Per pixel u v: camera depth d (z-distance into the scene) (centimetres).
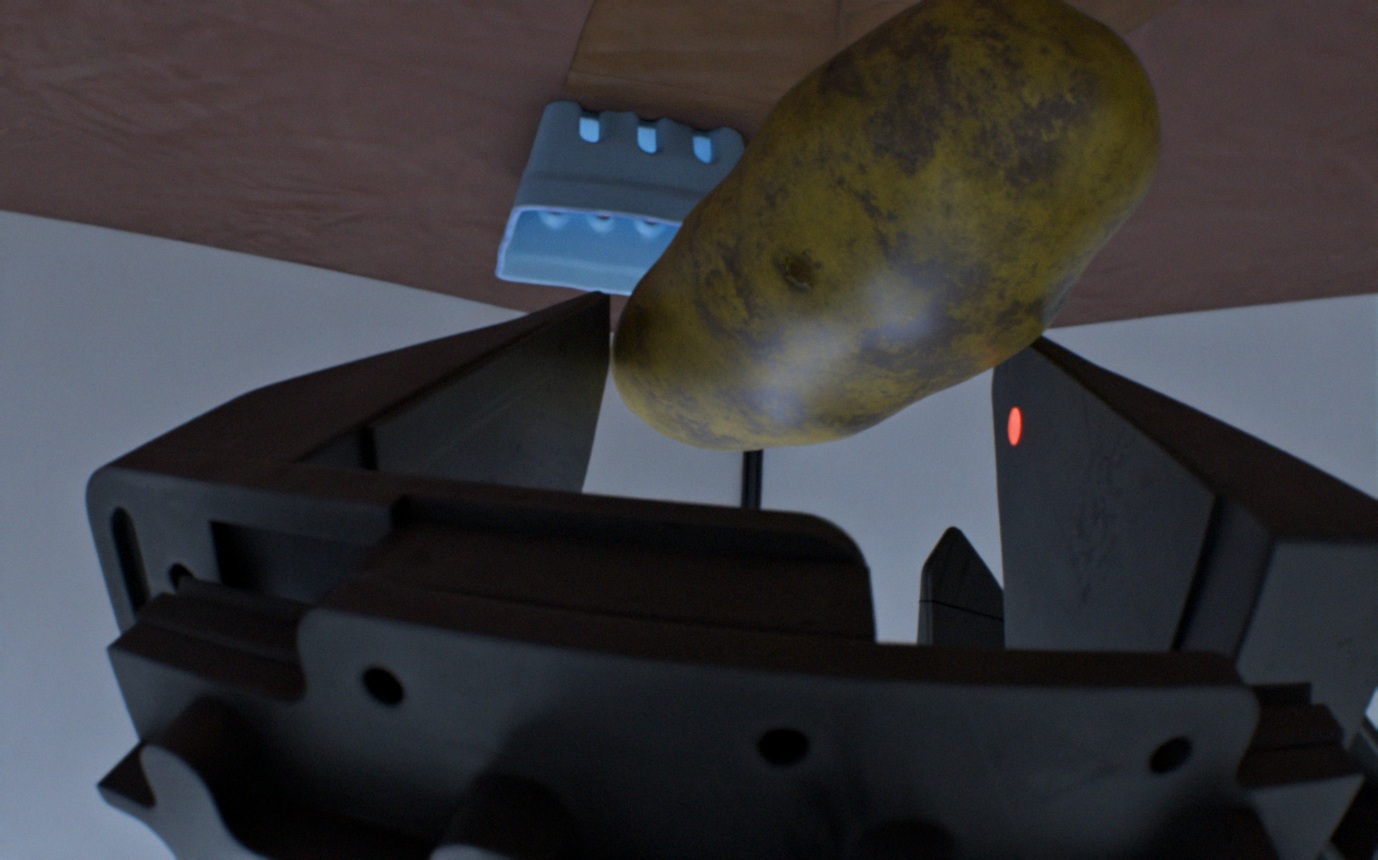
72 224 54.4
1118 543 7.0
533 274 51.6
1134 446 6.8
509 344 9.2
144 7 28.3
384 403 6.8
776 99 39.1
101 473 5.3
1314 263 48.0
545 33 34.2
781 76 36.7
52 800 49.8
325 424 6.3
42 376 52.9
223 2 29.3
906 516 90.4
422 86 39.0
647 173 40.8
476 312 82.3
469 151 47.2
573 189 39.3
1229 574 5.0
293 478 5.2
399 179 51.3
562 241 51.9
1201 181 40.3
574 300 11.7
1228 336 63.0
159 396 60.3
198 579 5.2
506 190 53.5
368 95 39.6
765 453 107.8
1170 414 7.1
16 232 50.8
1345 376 53.0
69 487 54.3
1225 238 47.8
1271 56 26.0
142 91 36.0
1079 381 8.3
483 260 69.0
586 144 40.3
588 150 40.2
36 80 32.3
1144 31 27.6
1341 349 53.4
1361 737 9.2
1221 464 5.7
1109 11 26.7
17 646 49.8
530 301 82.1
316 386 7.4
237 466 5.4
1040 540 9.3
